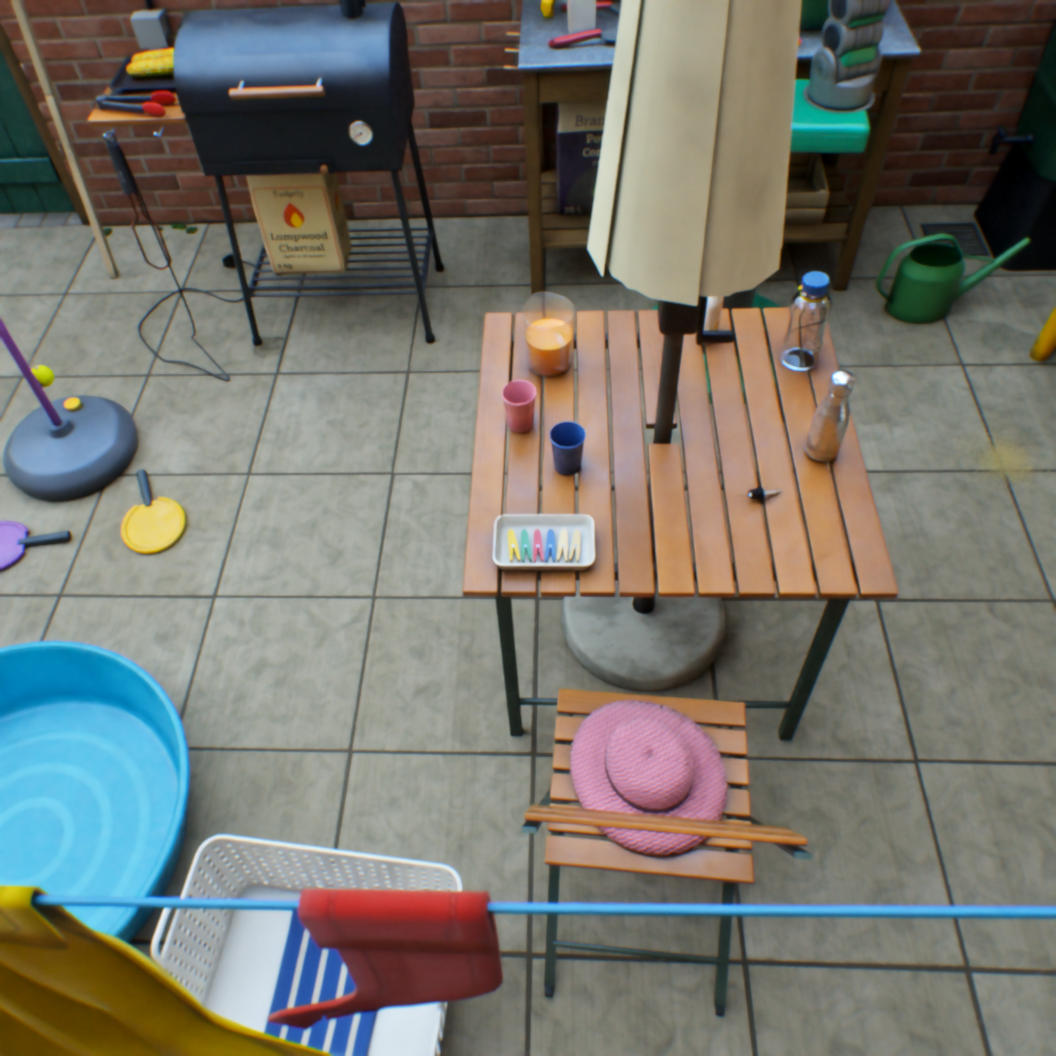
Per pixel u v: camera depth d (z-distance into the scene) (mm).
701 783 1749
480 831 2211
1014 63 3210
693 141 1327
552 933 1965
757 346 2131
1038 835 2129
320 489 2909
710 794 1739
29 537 2824
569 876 2135
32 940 470
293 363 3283
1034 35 3134
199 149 2779
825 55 2419
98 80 3406
